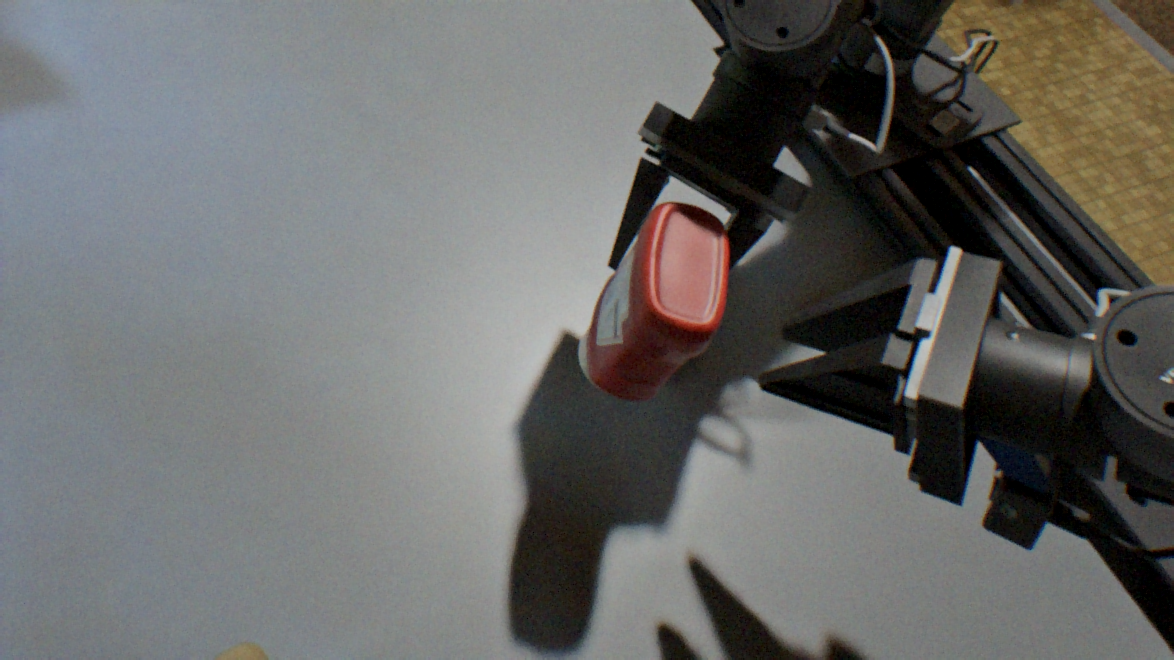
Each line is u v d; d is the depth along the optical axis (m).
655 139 0.594
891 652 0.606
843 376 0.507
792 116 0.589
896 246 0.797
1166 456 0.377
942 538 0.653
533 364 0.724
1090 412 0.430
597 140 0.869
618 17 0.975
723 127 0.589
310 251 0.781
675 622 0.612
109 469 0.661
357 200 0.815
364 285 0.762
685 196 0.832
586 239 0.799
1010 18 2.054
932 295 0.486
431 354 0.726
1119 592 0.635
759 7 0.533
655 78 0.922
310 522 0.643
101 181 0.818
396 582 0.621
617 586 0.625
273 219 0.799
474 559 0.632
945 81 0.873
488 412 0.698
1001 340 0.464
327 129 0.865
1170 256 1.670
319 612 0.608
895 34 0.823
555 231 0.803
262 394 0.700
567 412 0.700
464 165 0.844
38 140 0.844
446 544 0.638
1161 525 0.630
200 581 0.617
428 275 0.770
